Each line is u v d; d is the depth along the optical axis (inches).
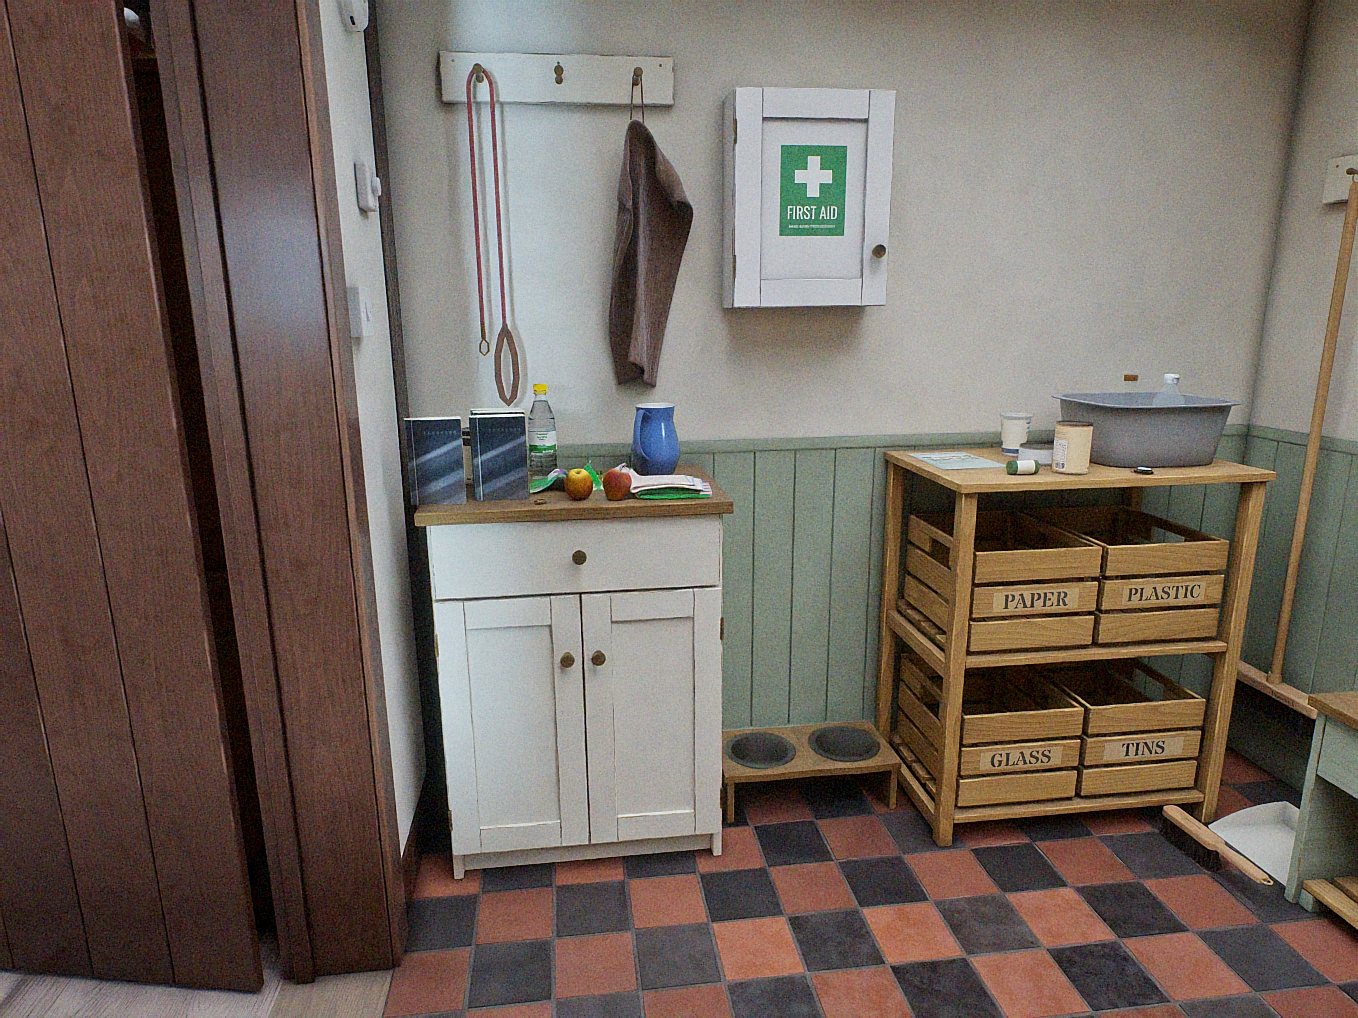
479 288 76.20
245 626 57.19
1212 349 88.95
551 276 78.97
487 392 80.65
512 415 68.79
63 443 53.66
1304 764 85.95
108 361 52.01
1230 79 82.71
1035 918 69.24
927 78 79.14
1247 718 93.04
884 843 79.14
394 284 75.27
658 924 69.06
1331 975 63.03
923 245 82.66
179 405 52.81
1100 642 76.53
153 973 62.89
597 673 71.11
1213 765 80.23
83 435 53.37
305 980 63.24
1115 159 83.09
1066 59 80.33
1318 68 81.51
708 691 72.77
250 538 55.35
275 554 56.35
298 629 57.69
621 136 76.95
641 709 72.76
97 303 51.22
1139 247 85.43
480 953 66.17
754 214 74.76
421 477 67.96
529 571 68.36
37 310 51.78
